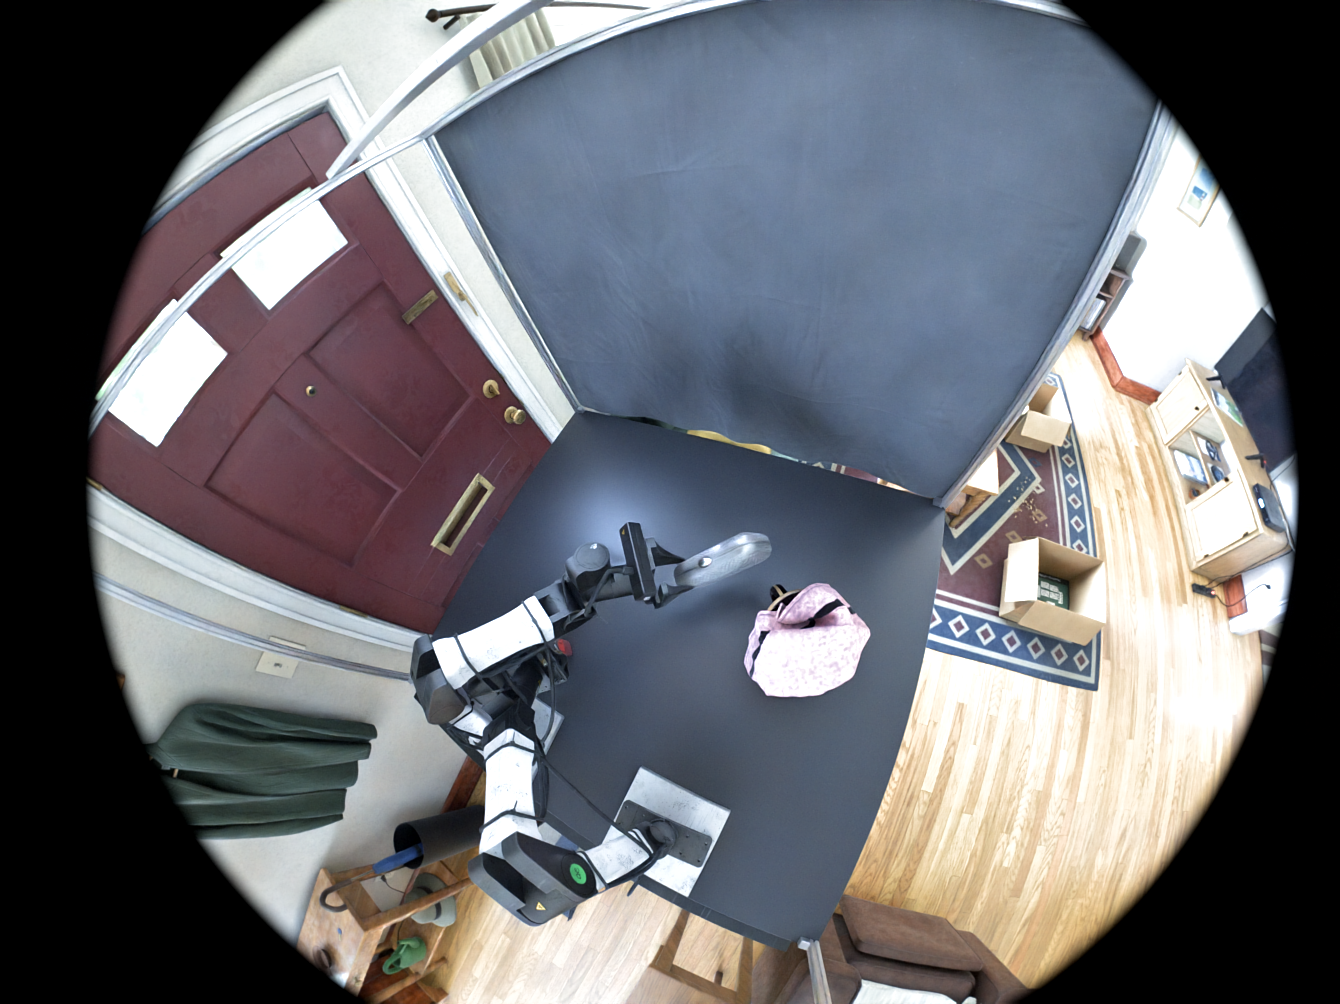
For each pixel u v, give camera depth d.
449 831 0.987
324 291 0.550
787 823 0.536
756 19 0.240
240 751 0.409
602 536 0.961
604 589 0.582
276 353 0.494
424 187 0.655
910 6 0.167
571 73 0.348
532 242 0.685
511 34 0.549
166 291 0.235
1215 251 0.689
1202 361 1.151
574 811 0.602
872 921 0.667
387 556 0.890
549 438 1.445
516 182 0.554
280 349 0.500
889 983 0.449
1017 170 0.258
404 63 0.422
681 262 0.625
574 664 0.787
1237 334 0.834
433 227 0.731
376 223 0.594
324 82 0.303
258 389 0.477
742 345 0.738
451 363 0.948
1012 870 0.744
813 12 0.210
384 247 0.640
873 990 0.437
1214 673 0.733
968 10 0.143
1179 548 1.141
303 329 0.536
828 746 0.604
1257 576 0.671
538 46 0.640
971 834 0.896
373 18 0.288
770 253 0.536
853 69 0.252
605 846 0.376
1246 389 0.762
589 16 0.734
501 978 0.755
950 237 0.381
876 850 0.972
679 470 1.030
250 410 0.471
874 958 0.529
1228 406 0.920
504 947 0.861
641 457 1.082
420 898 0.728
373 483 0.817
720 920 0.443
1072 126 0.177
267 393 0.499
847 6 0.191
